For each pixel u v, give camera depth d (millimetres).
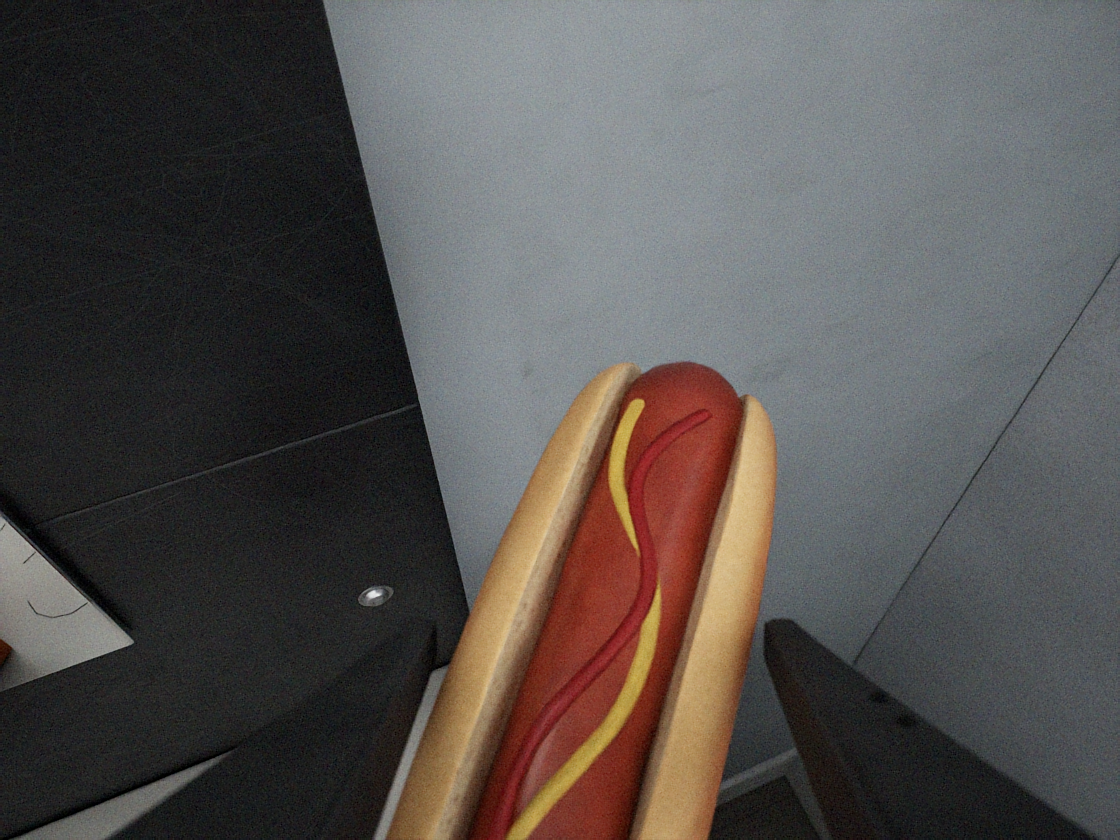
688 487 151
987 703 742
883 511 645
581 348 362
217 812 94
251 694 415
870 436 538
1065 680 640
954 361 506
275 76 200
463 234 292
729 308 382
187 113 198
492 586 145
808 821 1216
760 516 151
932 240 404
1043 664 658
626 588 141
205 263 229
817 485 563
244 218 224
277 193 222
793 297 395
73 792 418
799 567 665
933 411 547
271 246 233
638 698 134
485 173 277
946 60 320
